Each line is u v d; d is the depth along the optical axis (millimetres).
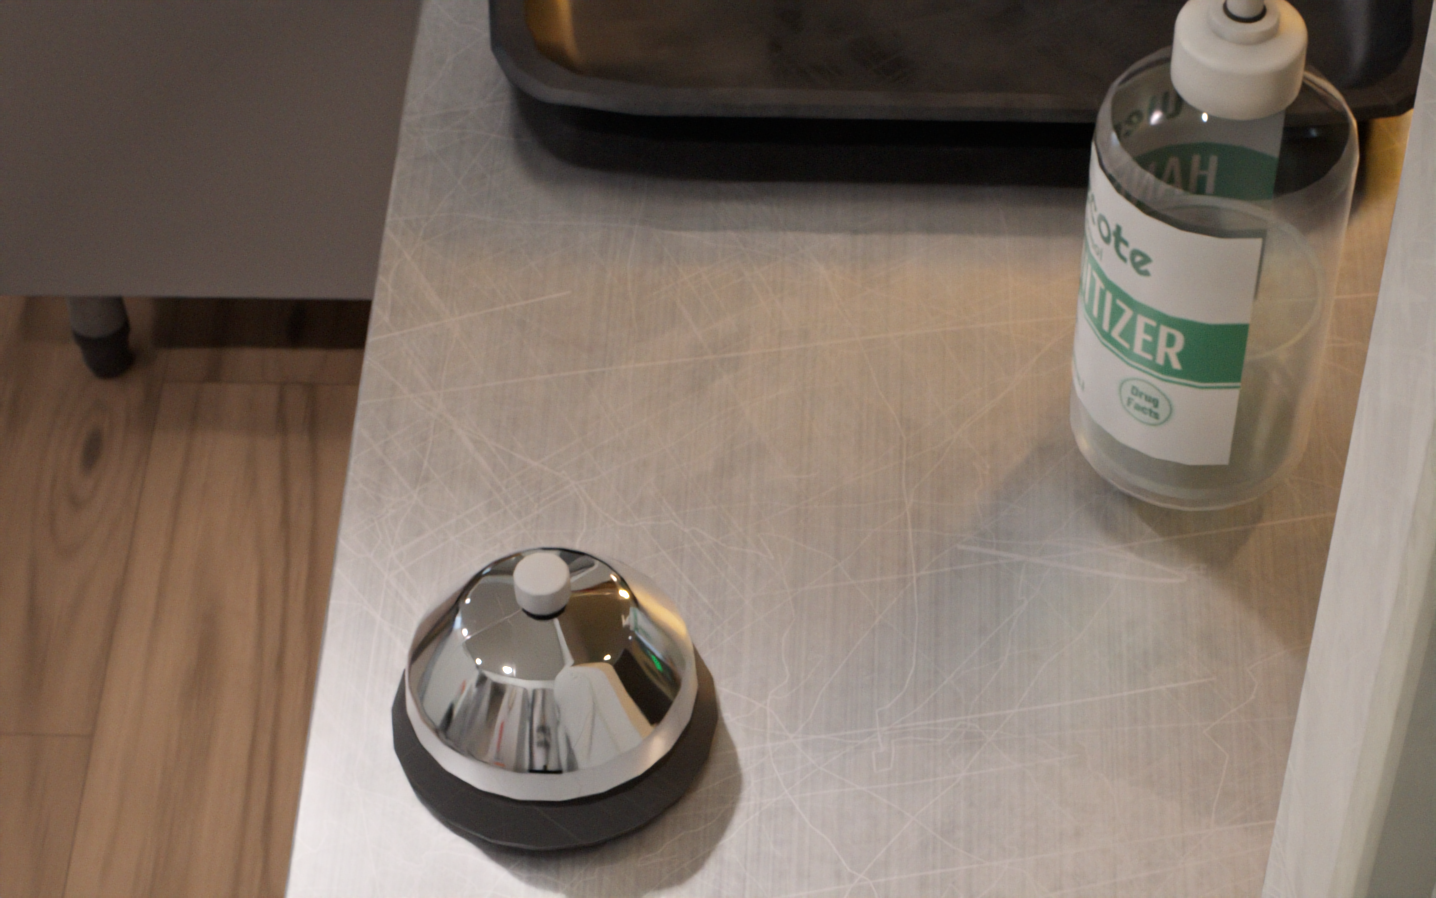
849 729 886
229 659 2188
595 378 957
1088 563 919
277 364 2337
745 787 875
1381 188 1004
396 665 897
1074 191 1001
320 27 2000
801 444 943
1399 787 616
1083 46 1035
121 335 2294
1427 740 604
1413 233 583
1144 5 1046
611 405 951
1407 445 586
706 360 961
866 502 931
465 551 920
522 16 1017
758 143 1012
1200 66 822
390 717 887
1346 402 954
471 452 940
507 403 951
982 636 904
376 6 1986
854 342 965
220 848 2102
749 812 870
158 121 2065
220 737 2151
